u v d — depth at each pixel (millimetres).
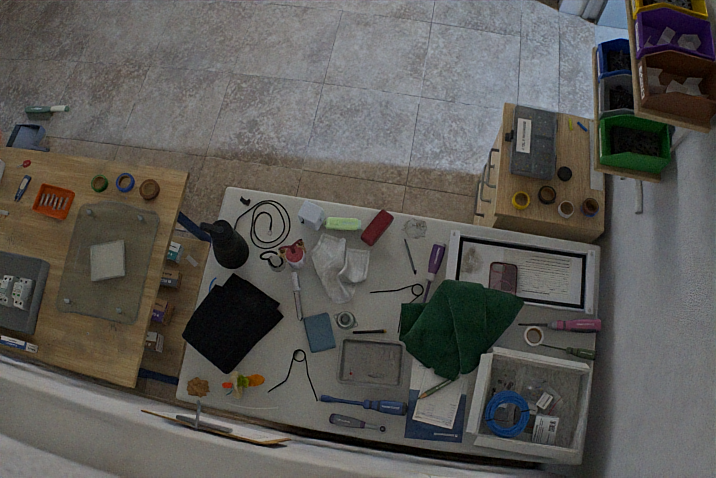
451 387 1436
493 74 2627
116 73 2664
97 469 346
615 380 1403
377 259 1563
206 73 2646
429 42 2690
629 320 1389
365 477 347
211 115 2567
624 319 1425
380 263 1559
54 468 302
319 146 2505
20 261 1500
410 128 2531
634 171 1295
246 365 1470
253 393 1445
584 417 1343
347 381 1435
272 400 1439
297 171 2466
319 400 1430
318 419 1423
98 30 2766
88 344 1425
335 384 1453
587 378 1386
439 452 2079
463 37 2701
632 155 1232
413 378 1448
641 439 1163
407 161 2478
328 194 2430
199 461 350
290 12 2762
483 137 2515
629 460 1197
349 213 1607
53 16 2821
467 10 2760
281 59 2664
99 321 1447
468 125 2535
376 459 1263
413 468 1136
